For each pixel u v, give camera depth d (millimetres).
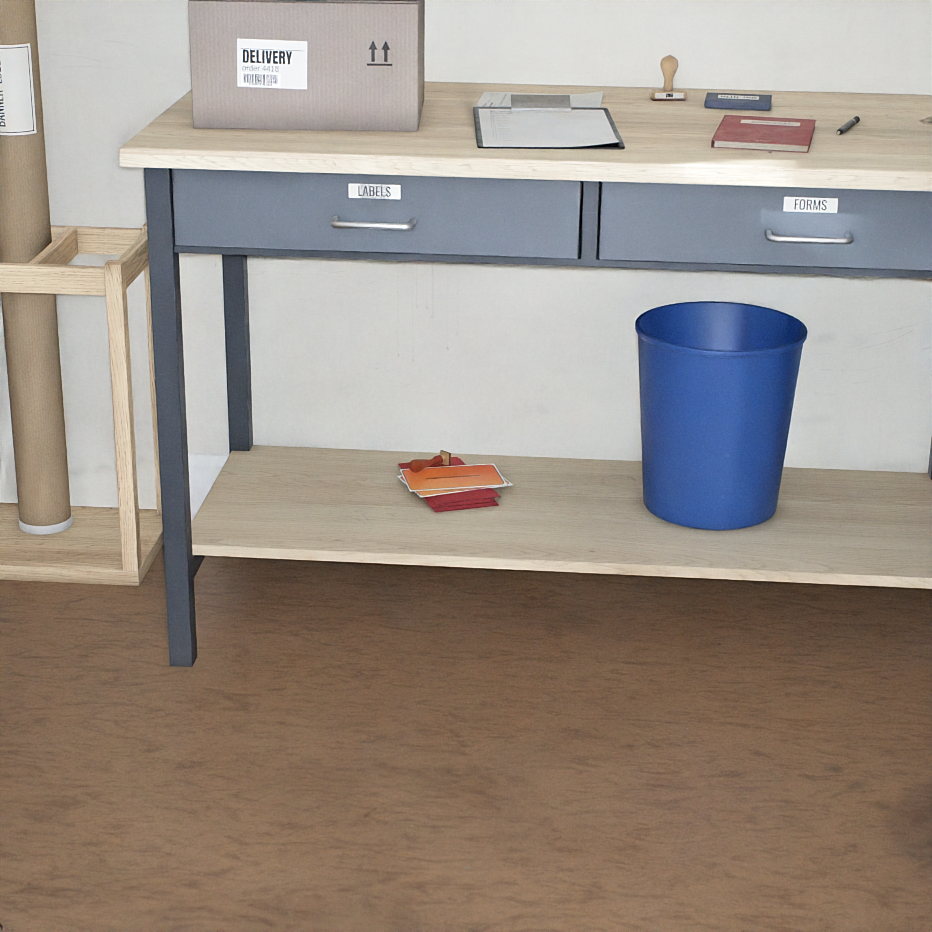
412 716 3086
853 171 2801
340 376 3673
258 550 3244
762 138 2942
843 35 3357
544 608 3468
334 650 3302
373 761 2952
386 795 2859
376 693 3158
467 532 3312
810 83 3393
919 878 2669
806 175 2809
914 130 3074
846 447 3638
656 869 2682
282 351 3665
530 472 3580
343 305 3620
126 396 3398
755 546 3270
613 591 3539
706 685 3197
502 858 2704
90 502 3818
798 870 2684
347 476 3550
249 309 3639
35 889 2619
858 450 3638
